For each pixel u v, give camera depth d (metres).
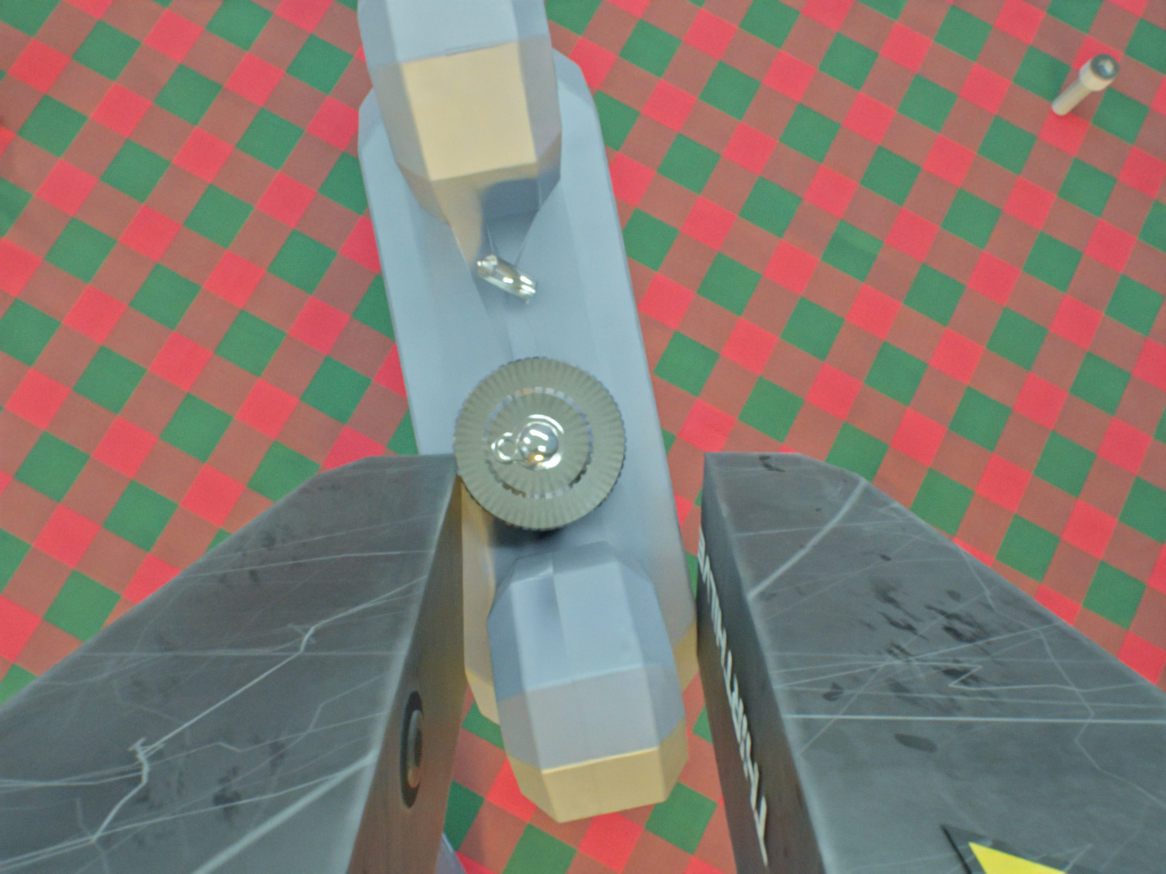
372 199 0.096
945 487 0.379
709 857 0.348
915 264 0.395
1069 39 0.418
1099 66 0.383
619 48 0.403
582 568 0.079
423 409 0.096
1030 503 0.380
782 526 0.081
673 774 0.078
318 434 0.366
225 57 0.391
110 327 0.368
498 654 0.076
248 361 0.369
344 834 0.050
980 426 0.384
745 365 0.382
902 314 0.390
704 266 0.388
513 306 0.095
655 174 0.394
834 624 0.067
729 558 0.079
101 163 0.380
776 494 0.086
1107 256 0.401
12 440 0.358
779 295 0.388
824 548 0.077
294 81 0.391
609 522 0.095
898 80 0.409
